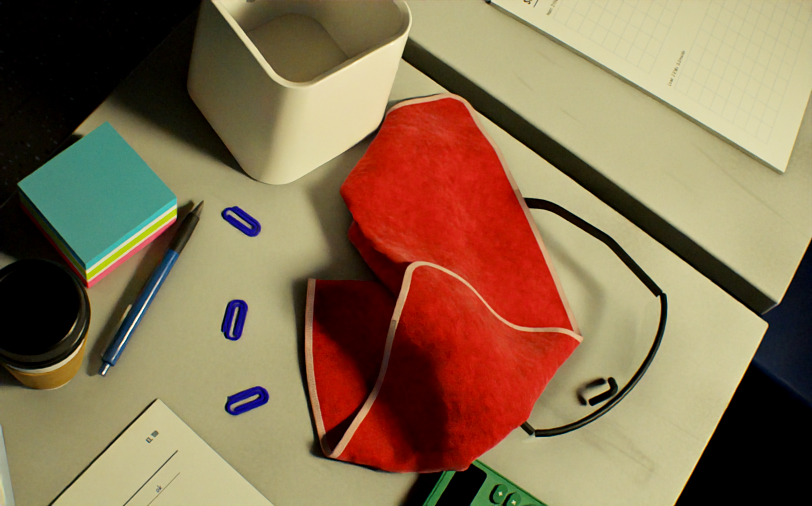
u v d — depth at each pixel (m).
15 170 1.525
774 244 0.839
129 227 0.695
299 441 0.703
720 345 0.793
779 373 1.107
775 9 0.935
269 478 0.690
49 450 0.668
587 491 0.727
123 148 0.719
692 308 0.801
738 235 0.835
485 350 0.699
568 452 0.736
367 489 0.699
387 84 0.744
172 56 0.801
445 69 0.854
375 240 0.743
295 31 0.822
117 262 0.720
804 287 1.156
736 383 0.783
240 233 0.754
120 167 0.713
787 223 0.850
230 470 0.685
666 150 0.854
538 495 0.719
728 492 1.538
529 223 0.794
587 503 0.724
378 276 0.740
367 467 0.705
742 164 0.864
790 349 1.121
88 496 0.660
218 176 0.768
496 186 0.802
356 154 0.797
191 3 1.696
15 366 0.592
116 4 1.669
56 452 0.669
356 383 0.722
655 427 0.756
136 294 0.722
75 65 1.612
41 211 0.690
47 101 1.579
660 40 0.891
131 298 0.720
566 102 0.853
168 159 0.766
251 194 0.768
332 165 0.790
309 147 0.744
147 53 1.644
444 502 0.694
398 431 0.708
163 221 0.726
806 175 0.874
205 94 0.762
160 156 0.766
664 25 0.899
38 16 1.633
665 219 0.829
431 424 0.696
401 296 0.701
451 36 0.857
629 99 0.867
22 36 1.614
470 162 0.802
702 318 0.799
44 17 1.635
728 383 0.781
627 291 0.795
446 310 0.700
